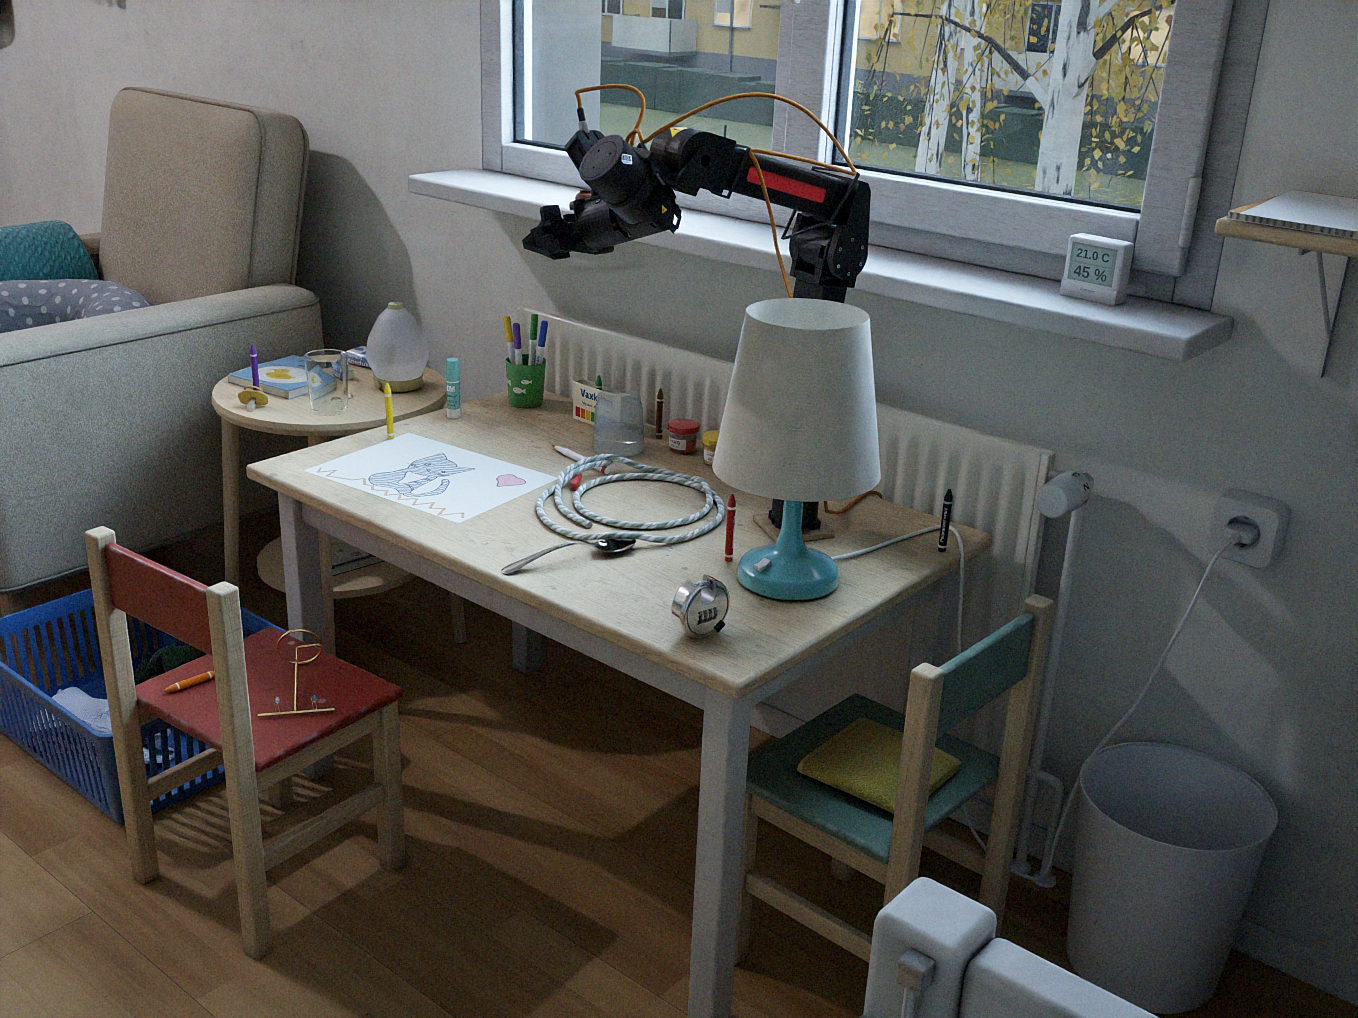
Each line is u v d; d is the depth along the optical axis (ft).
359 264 8.927
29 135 11.318
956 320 6.207
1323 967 5.882
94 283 8.766
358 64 8.392
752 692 5.098
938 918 1.838
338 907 6.158
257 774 5.565
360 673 6.200
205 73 9.460
